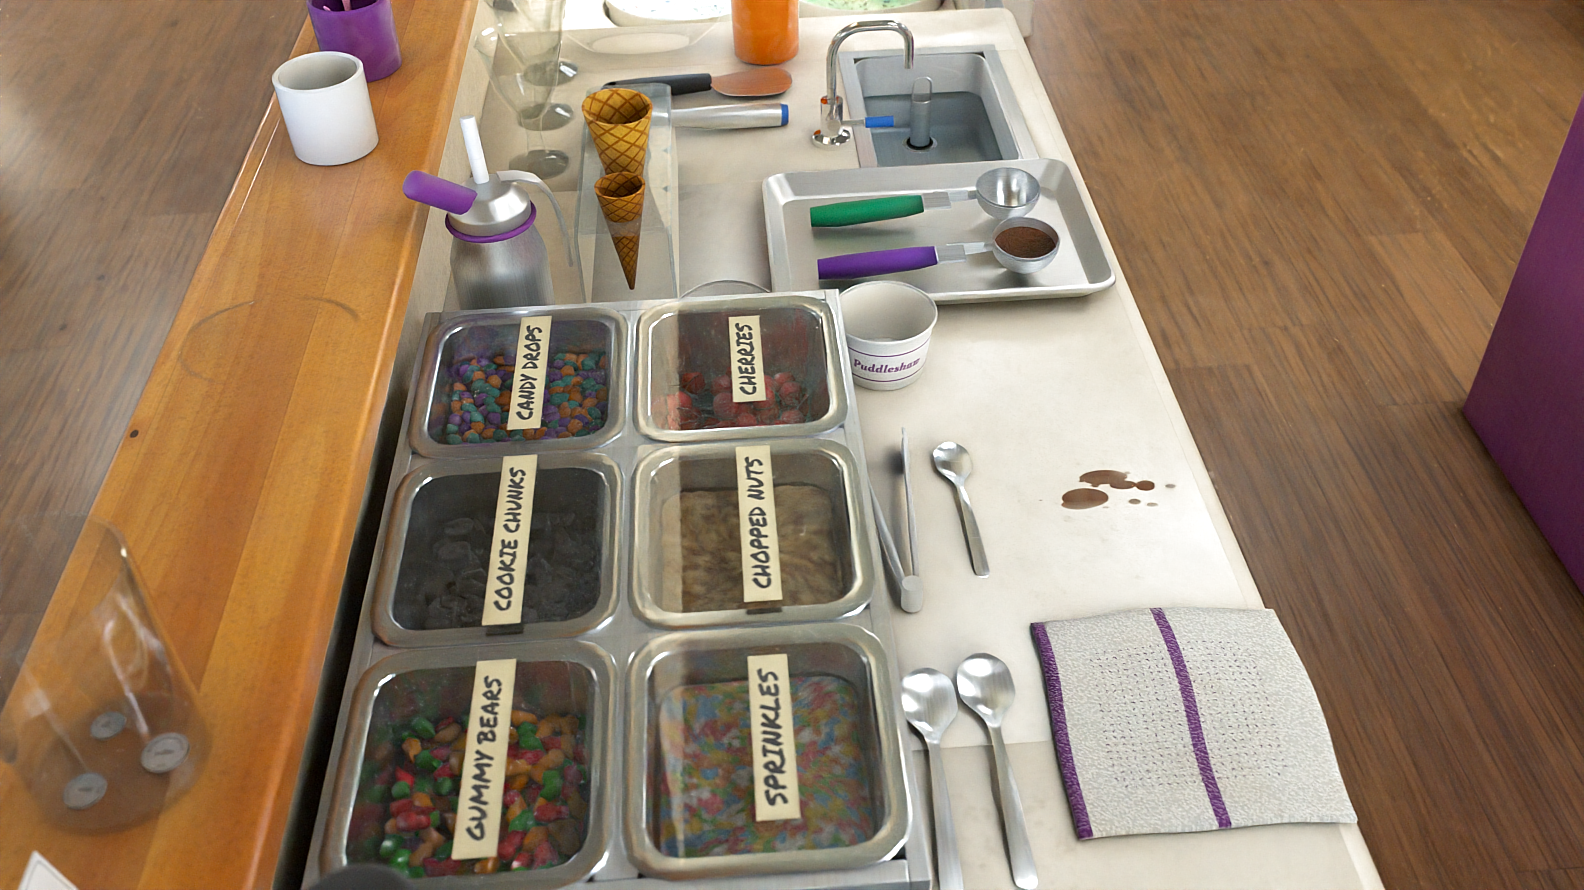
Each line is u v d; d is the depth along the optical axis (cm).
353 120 119.2
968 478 117.7
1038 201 149.4
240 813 72.3
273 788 73.6
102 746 75.6
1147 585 108.2
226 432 94.9
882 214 144.5
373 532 107.2
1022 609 106.7
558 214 119.4
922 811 93.6
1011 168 146.6
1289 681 100.4
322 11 127.6
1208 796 93.4
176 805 72.7
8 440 264.0
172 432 95.0
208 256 110.9
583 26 203.0
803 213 148.6
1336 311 285.2
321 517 88.5
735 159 157.5
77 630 81.9
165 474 91.8
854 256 137.6
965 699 99.6
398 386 117.9
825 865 76.3
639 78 167.8
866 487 98.9
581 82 172.0
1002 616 106.2
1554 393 231.4
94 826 71.9
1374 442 255.4
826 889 75.8
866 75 176.4
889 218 145.1
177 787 73.6
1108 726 97.9
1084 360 129.2
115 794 73.3
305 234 113.0
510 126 164.2
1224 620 104.8
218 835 71.3
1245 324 282.6
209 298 106.6
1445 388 266.3
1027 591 108.0
